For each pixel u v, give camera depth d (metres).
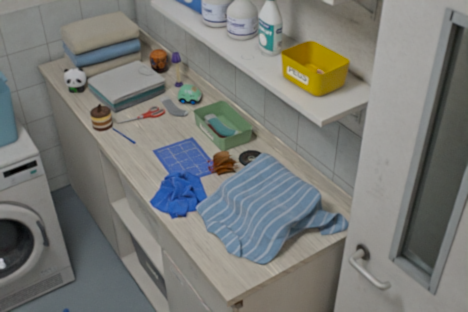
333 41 1.698
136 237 2.419
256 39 1.862
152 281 2.699
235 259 1.772
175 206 1.944
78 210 3.270
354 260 1.591
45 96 2.905
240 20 1.811
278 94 1.616
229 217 1.902
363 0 1.530
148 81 2.502
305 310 1.955
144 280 2.705
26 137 2.399
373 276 1.544
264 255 1.765
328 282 1.942
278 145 2.168
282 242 1.764
